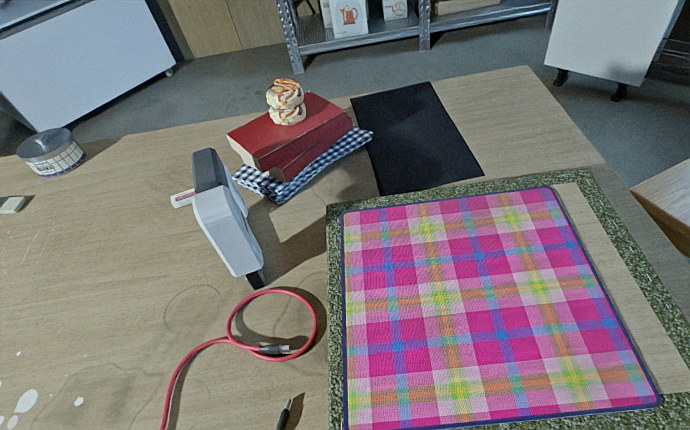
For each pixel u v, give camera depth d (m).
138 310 0.549
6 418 0.472
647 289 0.430
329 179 0.676
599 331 0.404
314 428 0.425
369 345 0.422
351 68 2.324
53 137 0.768
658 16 1.520
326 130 0.642
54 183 0.759
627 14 1.578
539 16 2.466
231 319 0.514
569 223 0.494
